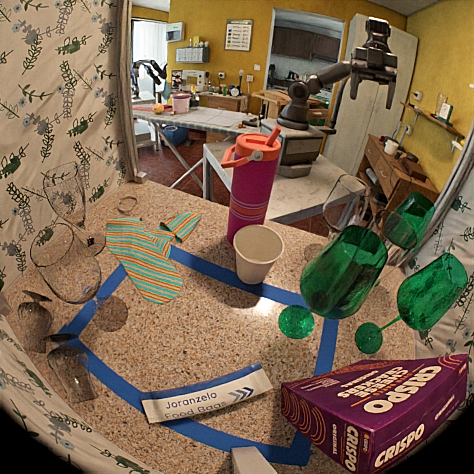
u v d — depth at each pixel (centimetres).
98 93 40.5
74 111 35.8
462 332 12.8
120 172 57.9
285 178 76.8
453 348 12.8
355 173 229.8
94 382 17.4
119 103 47.8
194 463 9.7
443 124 80.2
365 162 196.2
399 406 5.9
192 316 31.7
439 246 29.2
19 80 19.4
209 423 16.2
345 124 204.2
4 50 13.1
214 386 18.8
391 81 27.2
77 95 34.8
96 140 45.4
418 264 35.3
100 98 41.7
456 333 14.1
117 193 56.9
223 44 238.0
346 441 5.6
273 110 228.9
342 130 209.3
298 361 25.5
